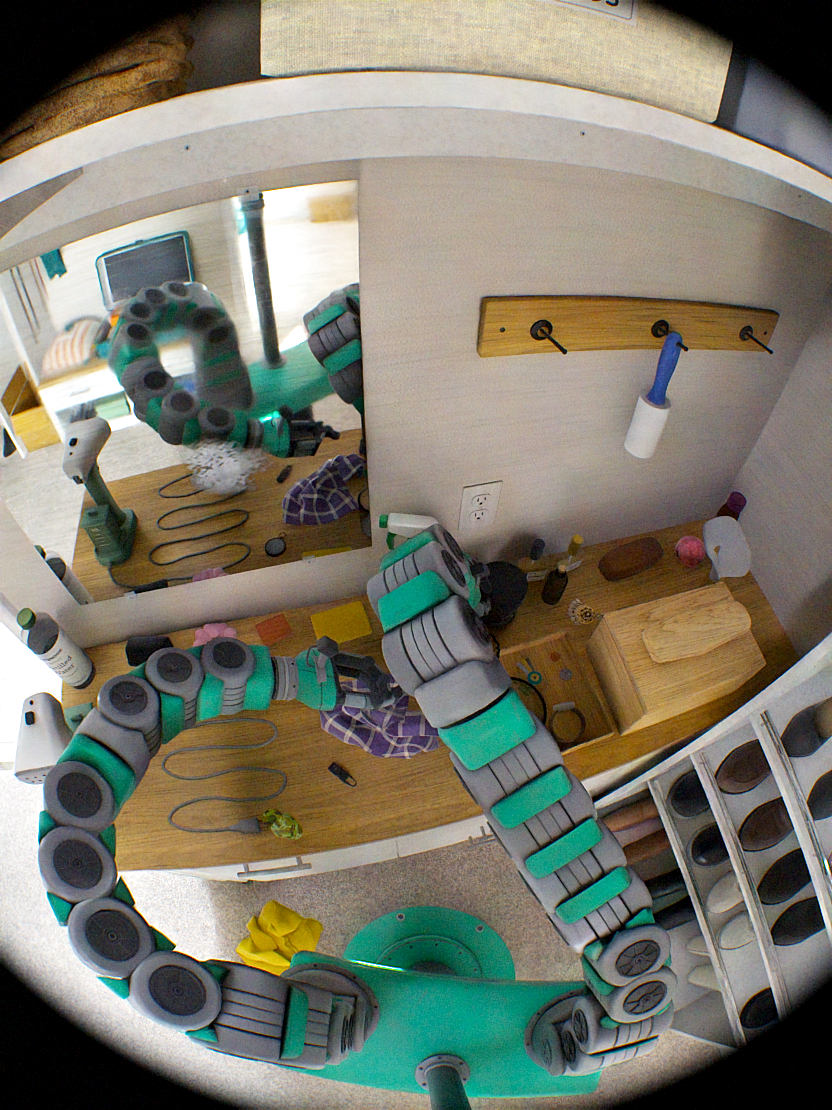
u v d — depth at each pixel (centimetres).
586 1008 44.6
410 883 145.2
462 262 56.3
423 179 46.5
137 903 129.6
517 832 47.1
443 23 14.3
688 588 106.4
